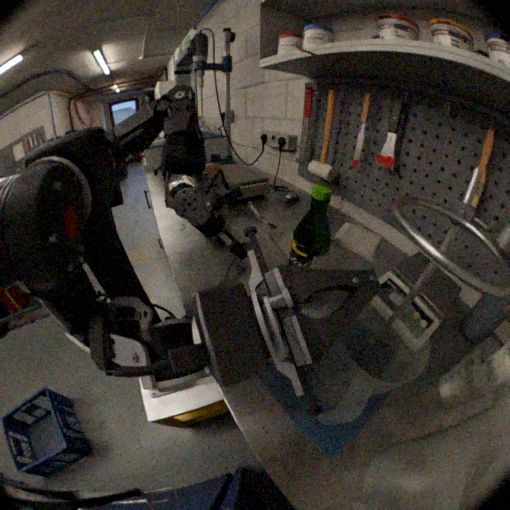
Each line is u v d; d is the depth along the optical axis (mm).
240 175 765
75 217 142
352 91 460
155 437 717
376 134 468
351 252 514
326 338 139
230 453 696
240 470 547
